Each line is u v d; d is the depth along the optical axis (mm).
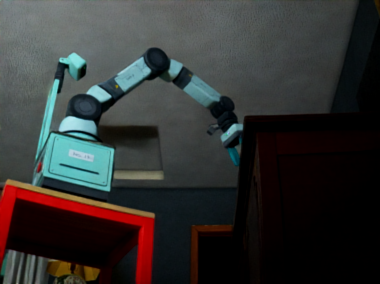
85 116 1784
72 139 1663
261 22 3159
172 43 3310
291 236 1154
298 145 1317
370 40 2804
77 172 1589
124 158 4394
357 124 1339
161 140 4039
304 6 3059
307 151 1303
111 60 3441
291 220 1183
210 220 4307
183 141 4036
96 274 3506
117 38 3301
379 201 1193
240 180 1549
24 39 3348
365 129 1332
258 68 3435
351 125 1338
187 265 4040
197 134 3965
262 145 1326
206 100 2112
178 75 2098
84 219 1524
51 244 1678
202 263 5768
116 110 3803
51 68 3525
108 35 3287
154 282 3954
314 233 1154
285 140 1331
